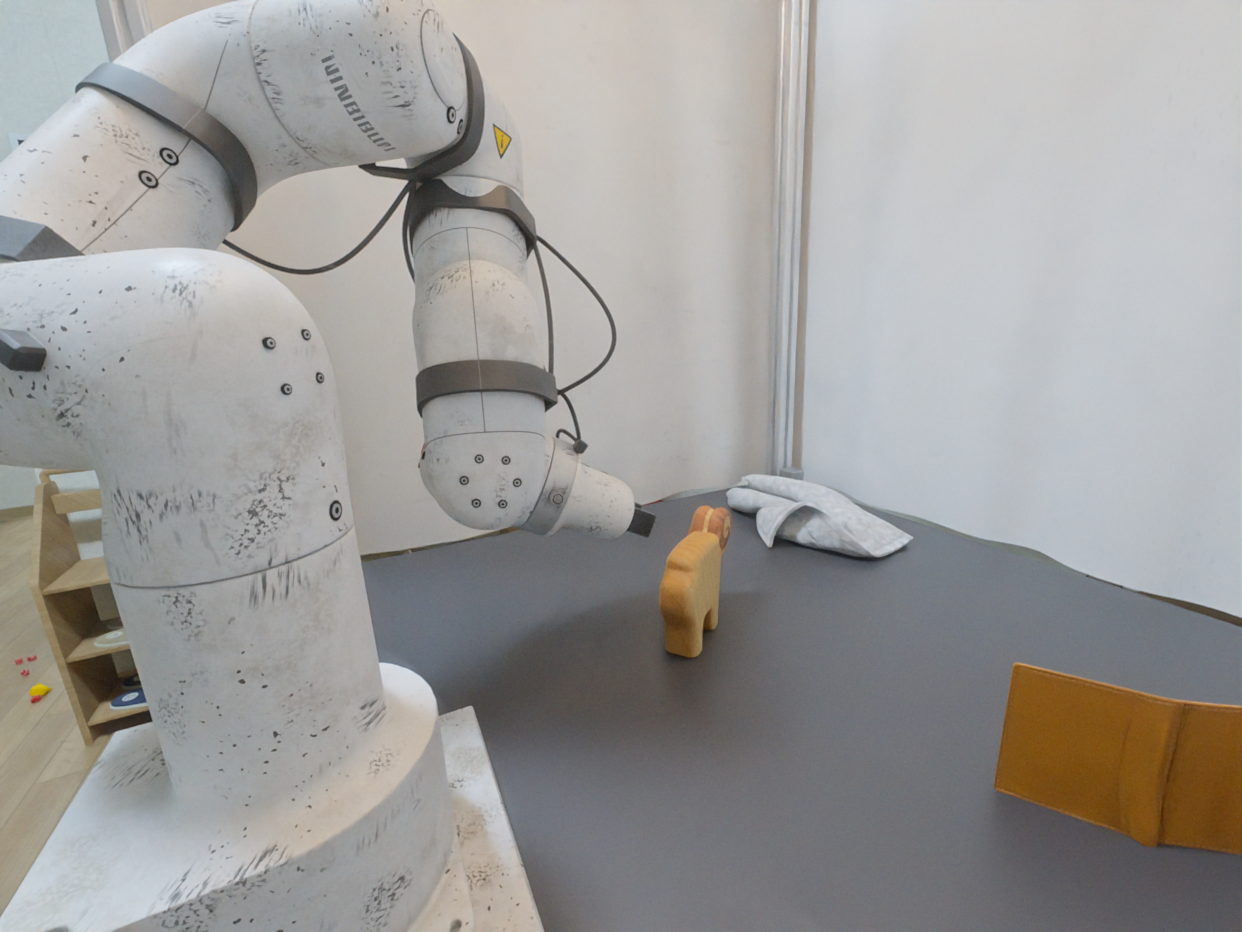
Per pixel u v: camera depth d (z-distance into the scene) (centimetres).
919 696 37.0
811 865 25.8
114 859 18.6
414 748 23.1
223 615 17.8
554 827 28.4
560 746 34.0
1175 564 47.4
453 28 58.5
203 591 17.5
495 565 61.2
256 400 17.2
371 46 24.7
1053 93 50.3
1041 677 27.0
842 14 69.6
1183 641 41.7
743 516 73.2
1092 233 50.2
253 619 18.3
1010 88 54.0
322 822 19.7
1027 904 23.7
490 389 30.5
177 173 26.9
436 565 61.9
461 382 30.2
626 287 72.0
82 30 126.1
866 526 60.8
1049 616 46.0
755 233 81.4
